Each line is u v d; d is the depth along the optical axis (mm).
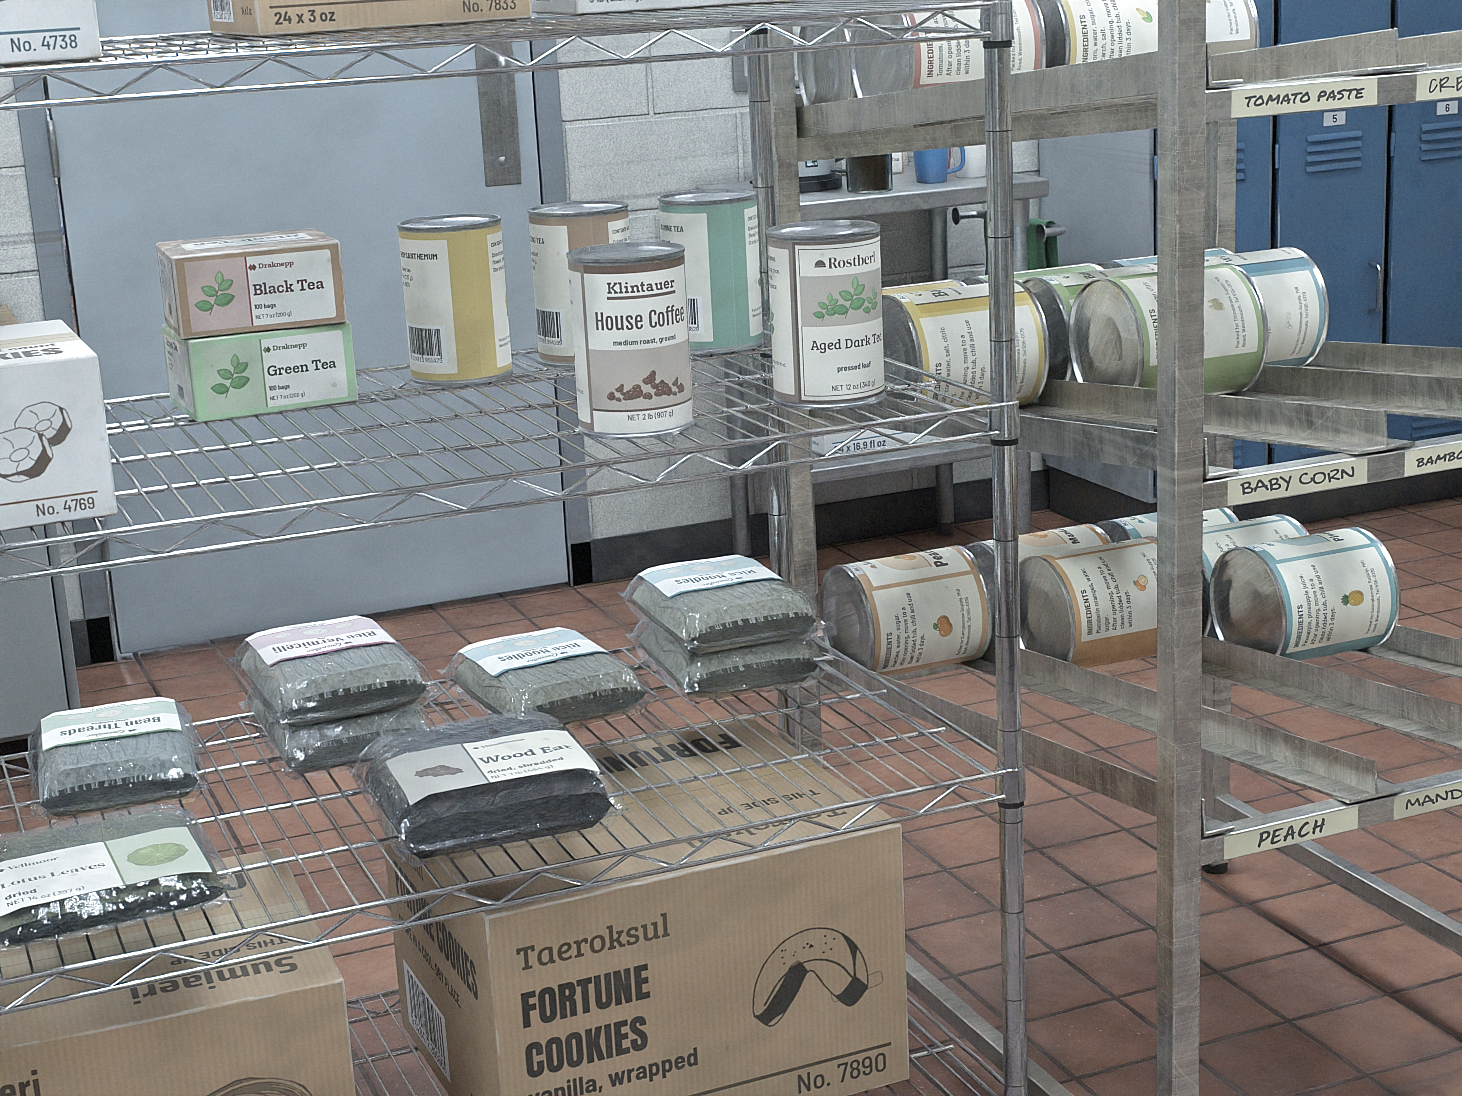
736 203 2463
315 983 2143
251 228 4522
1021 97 2288
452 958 2325
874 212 4537
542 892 2224
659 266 2059
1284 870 3331
